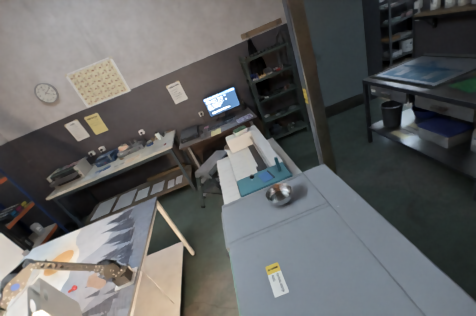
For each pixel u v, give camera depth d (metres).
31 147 3.561
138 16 3.065
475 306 0.524
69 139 3.606
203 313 1.946
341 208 0.884
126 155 3.553
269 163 1.598
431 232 1.835
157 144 3.456
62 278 1.642
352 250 0.732
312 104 1.043
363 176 2.602
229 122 3.422
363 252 0.715
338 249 0.751
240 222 1.015
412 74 2.320
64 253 1.902
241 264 0.835
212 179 2.638
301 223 0.892
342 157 3.017
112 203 3.856
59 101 3.348
